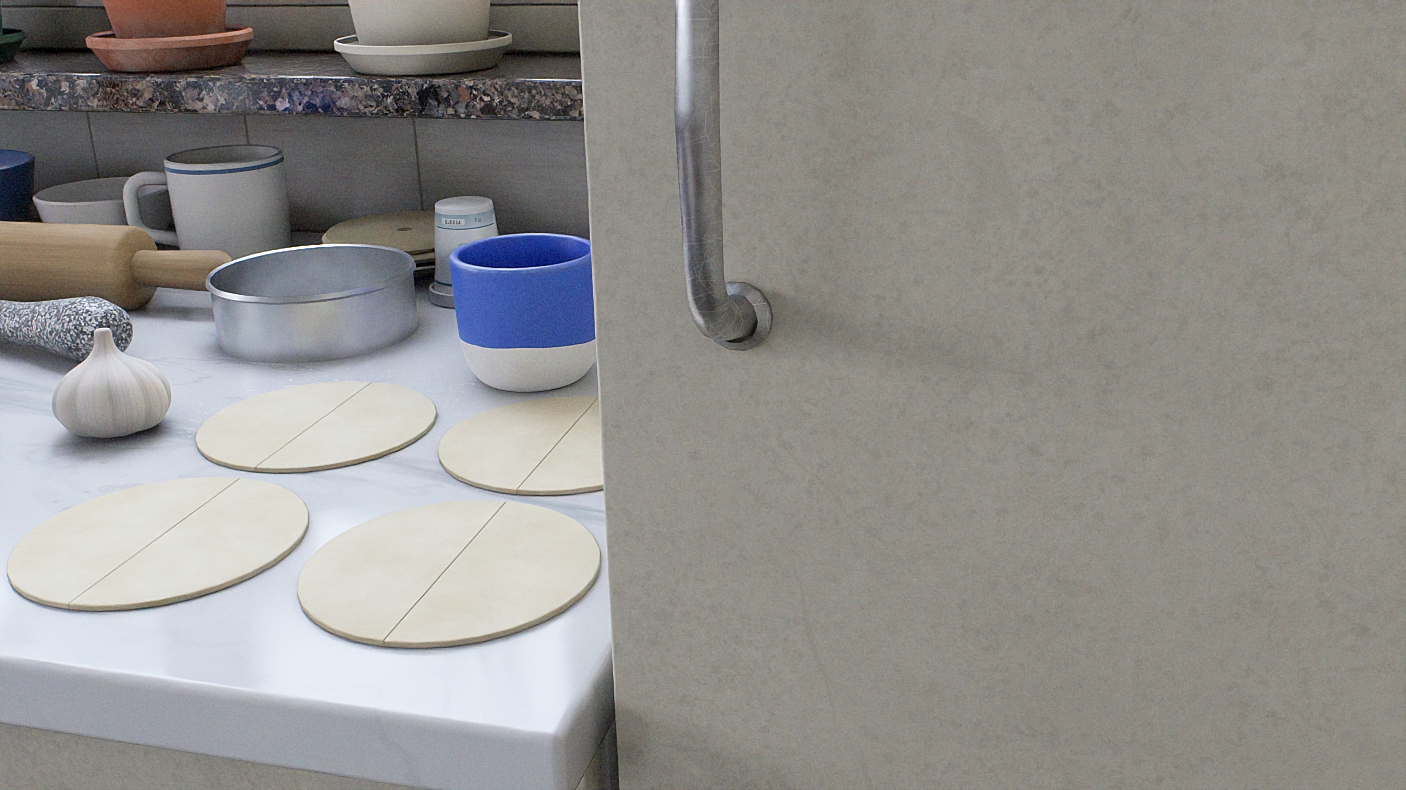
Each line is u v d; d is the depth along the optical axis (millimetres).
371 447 645
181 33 926
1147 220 347
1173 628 385
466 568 525
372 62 867
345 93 878
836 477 396
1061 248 356
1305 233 339
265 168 961
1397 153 327
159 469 633
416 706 441
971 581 396
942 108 351
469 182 1040
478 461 626
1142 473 371
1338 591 369
